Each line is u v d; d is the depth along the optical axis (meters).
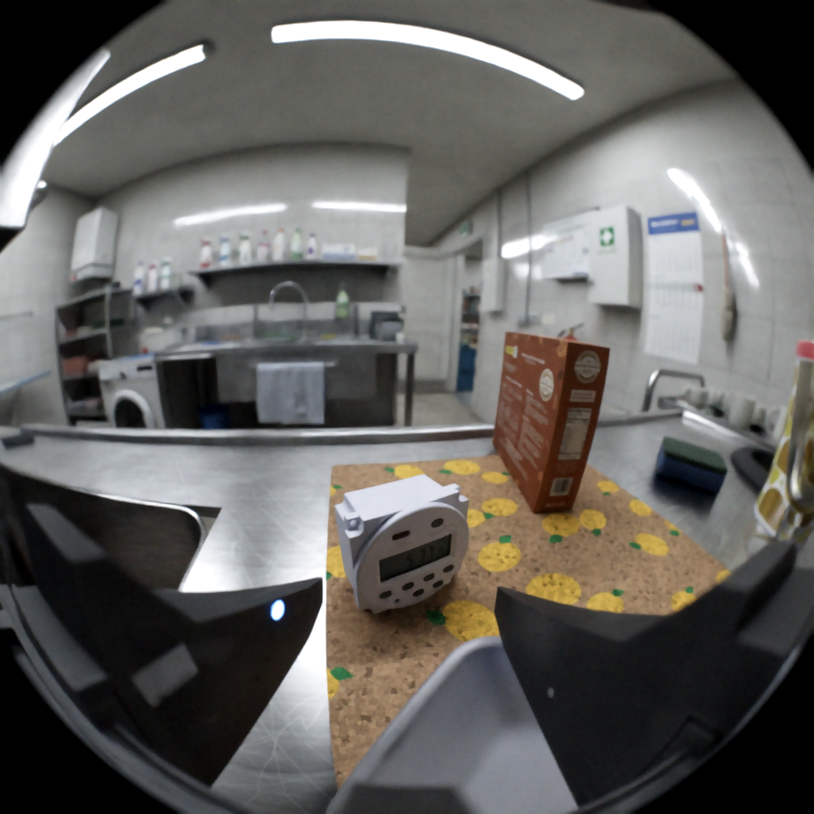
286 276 1.858
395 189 1.814
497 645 0.067
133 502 0.161
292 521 0.184
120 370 1.227
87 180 0.741
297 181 1.644
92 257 1.092
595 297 1.292
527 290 2.121
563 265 1.668
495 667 0.064
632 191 0.950
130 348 1.671
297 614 0.059
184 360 1.660
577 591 0.119
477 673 0.063
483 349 3.021
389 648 0.096
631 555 0.136
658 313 1.009
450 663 0.061
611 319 1.340
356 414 2.267
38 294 0.755
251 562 0.140
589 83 0.597
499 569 0.144
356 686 0.076
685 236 0.733
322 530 0.179
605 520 0.177
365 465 0.264
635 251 1.011
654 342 1.060
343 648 0.094
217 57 0.407
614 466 0.268
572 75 0.590
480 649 0.066
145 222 1.391
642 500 0.200
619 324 1.285
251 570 0.134
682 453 0.219
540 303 2.001
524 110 1.038
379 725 0.059
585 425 0.175
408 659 0.091
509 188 2.141
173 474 0.213
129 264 1.460
